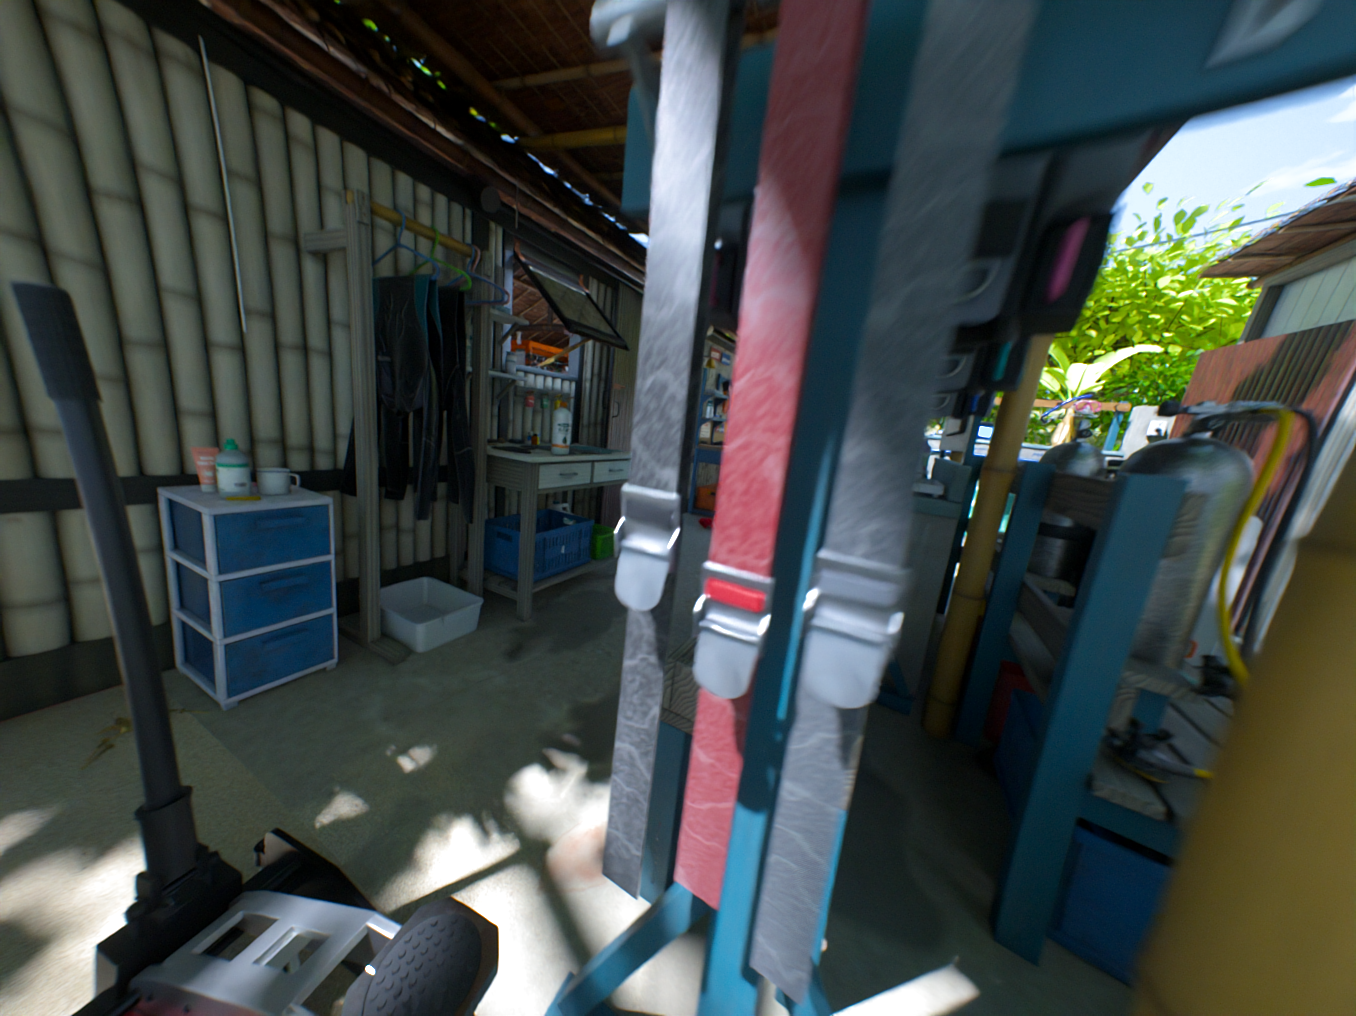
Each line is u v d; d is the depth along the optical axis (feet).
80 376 2.027
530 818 3.611
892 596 0.984
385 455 5.929
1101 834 4.123
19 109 3.848
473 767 4.043
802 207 0.987
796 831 1.283
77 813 3.460
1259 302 11.612
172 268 4.504
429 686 5.084
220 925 2.281
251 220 4.907
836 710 1.183
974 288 1.480
